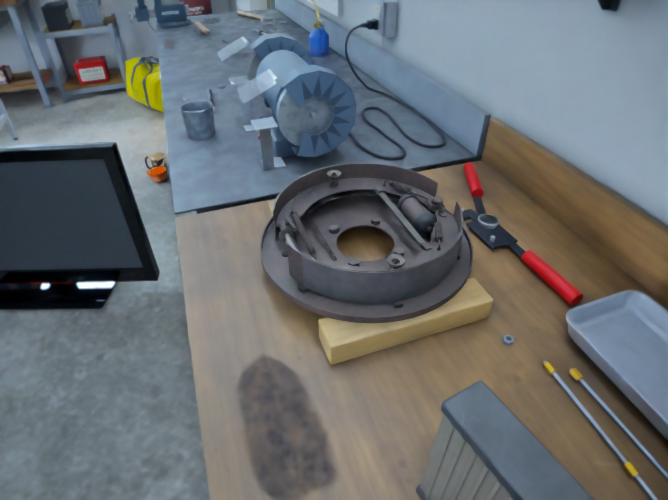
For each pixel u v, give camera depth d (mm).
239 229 788
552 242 749
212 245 752
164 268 2065
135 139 3206
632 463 441
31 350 1683
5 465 1321
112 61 4286
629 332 574
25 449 1365
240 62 1616
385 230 711
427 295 595
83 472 1311
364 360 562
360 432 485
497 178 922
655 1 568
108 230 1742
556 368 547
